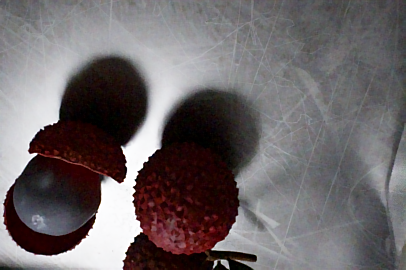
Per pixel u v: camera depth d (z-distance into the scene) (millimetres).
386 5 152
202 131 186
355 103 172
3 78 184
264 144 186
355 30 158
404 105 170
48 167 170
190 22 163
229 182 174
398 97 169
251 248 216
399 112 172
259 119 180
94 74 179
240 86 174
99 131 177
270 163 190
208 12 161
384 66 163
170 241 170
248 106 178
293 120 179
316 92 171
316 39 161
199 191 164
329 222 203
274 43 164
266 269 222
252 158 190
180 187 164
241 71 171
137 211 175
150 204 167
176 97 179
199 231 167
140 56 172
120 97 182
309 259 216
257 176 194
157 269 188
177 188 165
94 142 168
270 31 161
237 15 160
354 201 195
